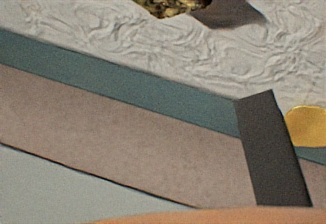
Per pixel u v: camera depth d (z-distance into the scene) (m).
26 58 0.554
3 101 0.619
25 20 0.487
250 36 0.406
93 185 0.577
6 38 0.530
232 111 0.515
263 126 0.059
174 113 0.556
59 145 0.603
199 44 0.436
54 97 0.621
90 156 0.599
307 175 0.595
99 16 0.446
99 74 0.534
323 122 0.468
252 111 0.061
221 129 0.554
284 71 0.430
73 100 0.620
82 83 0.563
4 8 0.480
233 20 0.396
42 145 0.603
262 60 0.427
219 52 0.437
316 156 0.539
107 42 0.477
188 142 0.606
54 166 0.583
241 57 0.433
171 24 0.424
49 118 0.613
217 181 0.592
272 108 0.060
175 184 0.590
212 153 0.602
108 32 0.463
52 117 0.613
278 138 0.057
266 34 0.397
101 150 0.602
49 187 0.575
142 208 0.569
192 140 0.606
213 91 0.493
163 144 0.605
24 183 0.576
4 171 0.580
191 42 0.437
